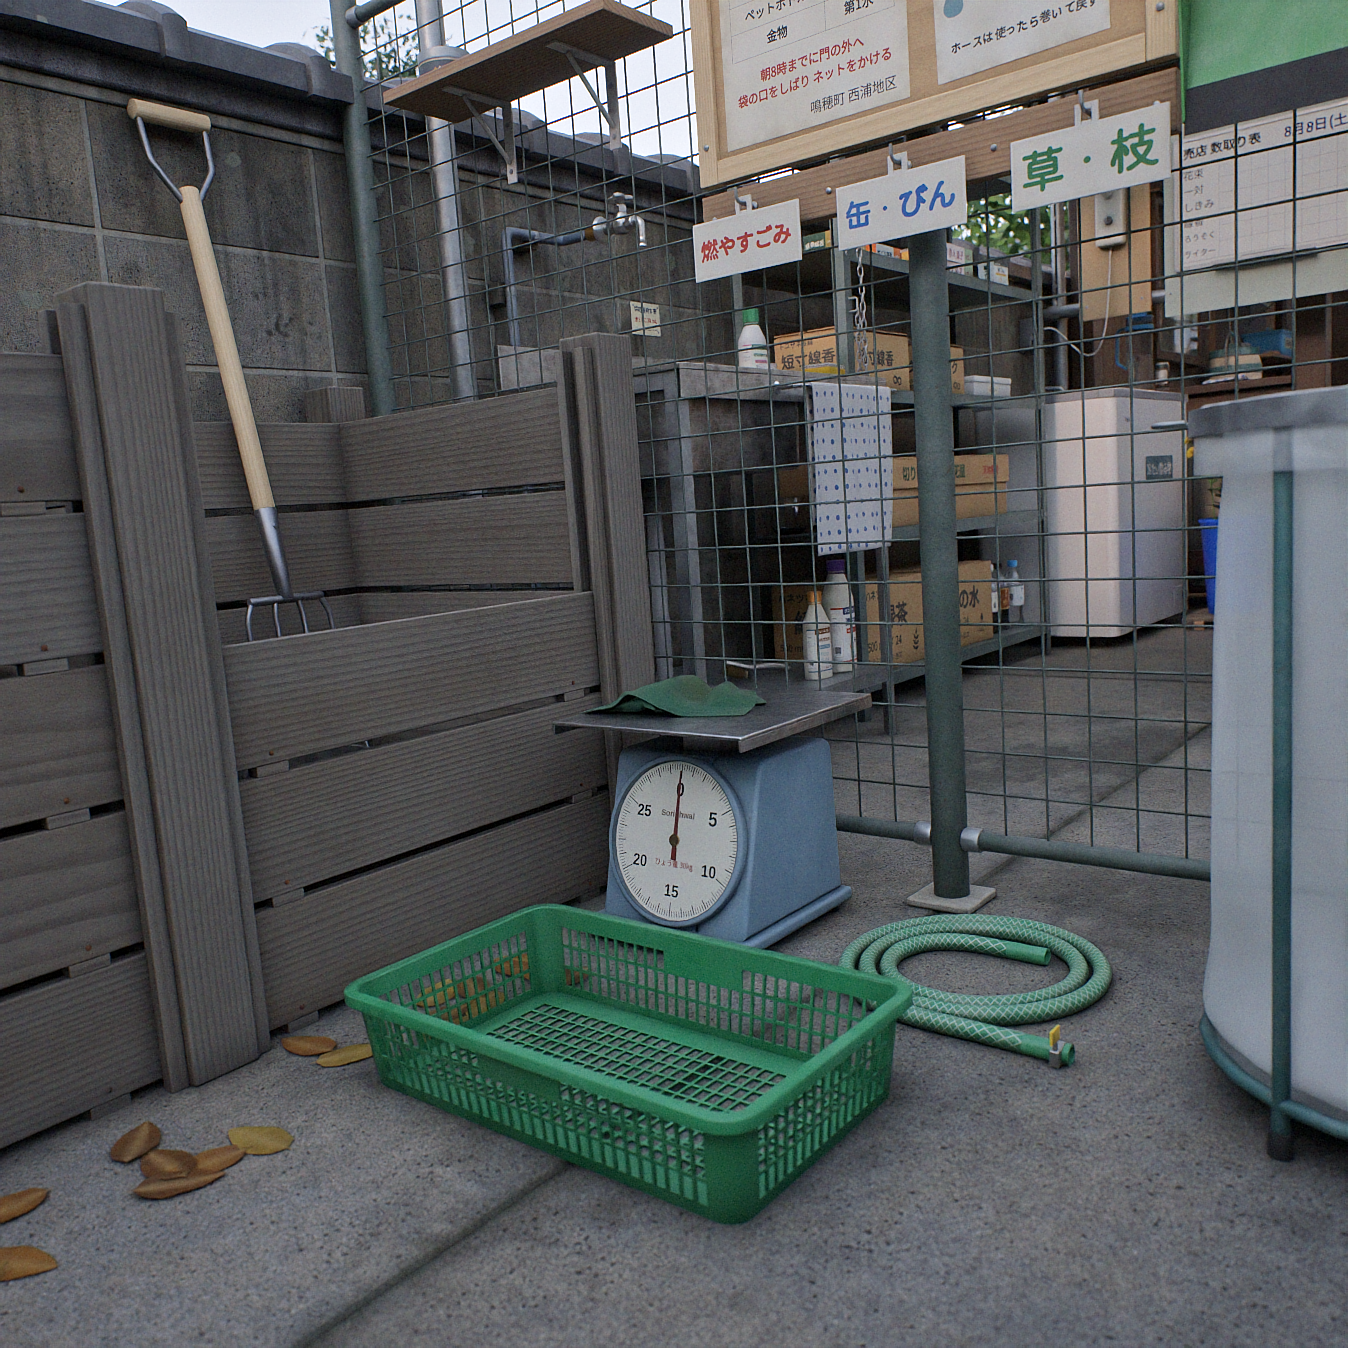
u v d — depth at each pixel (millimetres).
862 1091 1039
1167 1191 913
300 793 1316
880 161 1438
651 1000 1336
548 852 1626
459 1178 1002
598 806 1703
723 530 3084
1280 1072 934
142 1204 997
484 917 1538
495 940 1325
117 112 1824
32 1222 982
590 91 1689
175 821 1173
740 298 2892
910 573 3137
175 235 1903
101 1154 1084
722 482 3073
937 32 1375
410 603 1968
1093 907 1525
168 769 1166
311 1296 862
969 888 1571
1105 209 4267
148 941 1172
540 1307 832
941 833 1552
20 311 1724
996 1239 870
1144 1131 999
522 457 1750
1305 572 3872
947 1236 878
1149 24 1226
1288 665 887
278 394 2057
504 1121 1086
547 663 1612
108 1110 1159
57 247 1762
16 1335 842
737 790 1439
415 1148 1055
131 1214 984
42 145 1739
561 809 1644
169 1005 1186
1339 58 1090
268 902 1300
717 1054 1188
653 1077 1153
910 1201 924
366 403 2201
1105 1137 994
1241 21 1149
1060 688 3125
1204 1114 1018
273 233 2039
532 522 1758
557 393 1686
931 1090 1092
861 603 2820
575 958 1478
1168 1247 848
